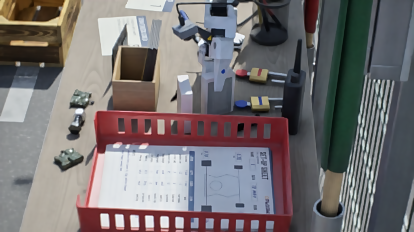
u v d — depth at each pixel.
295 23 2.023
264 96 1.781
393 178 1.423
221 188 1.578
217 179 1.596
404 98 1.327
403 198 1.448
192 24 1.651
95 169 1.610
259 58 1.909
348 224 2.401
